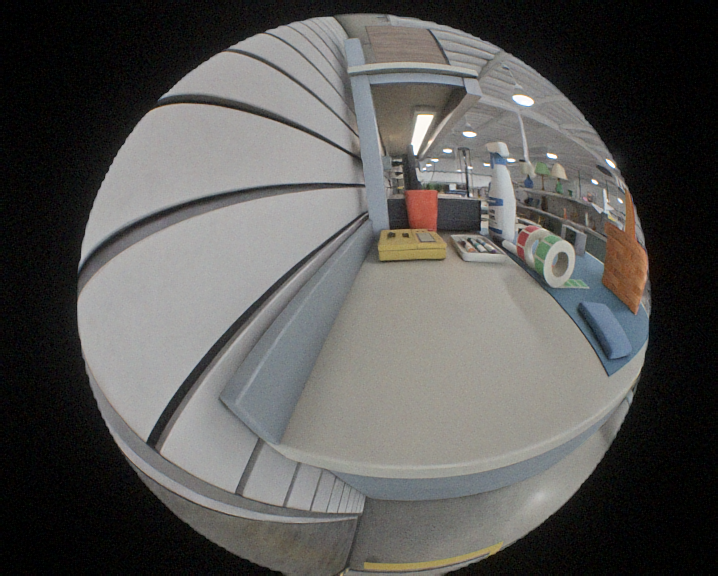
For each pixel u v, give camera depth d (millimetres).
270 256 144
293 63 98
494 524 257
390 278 280
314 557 105
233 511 63
